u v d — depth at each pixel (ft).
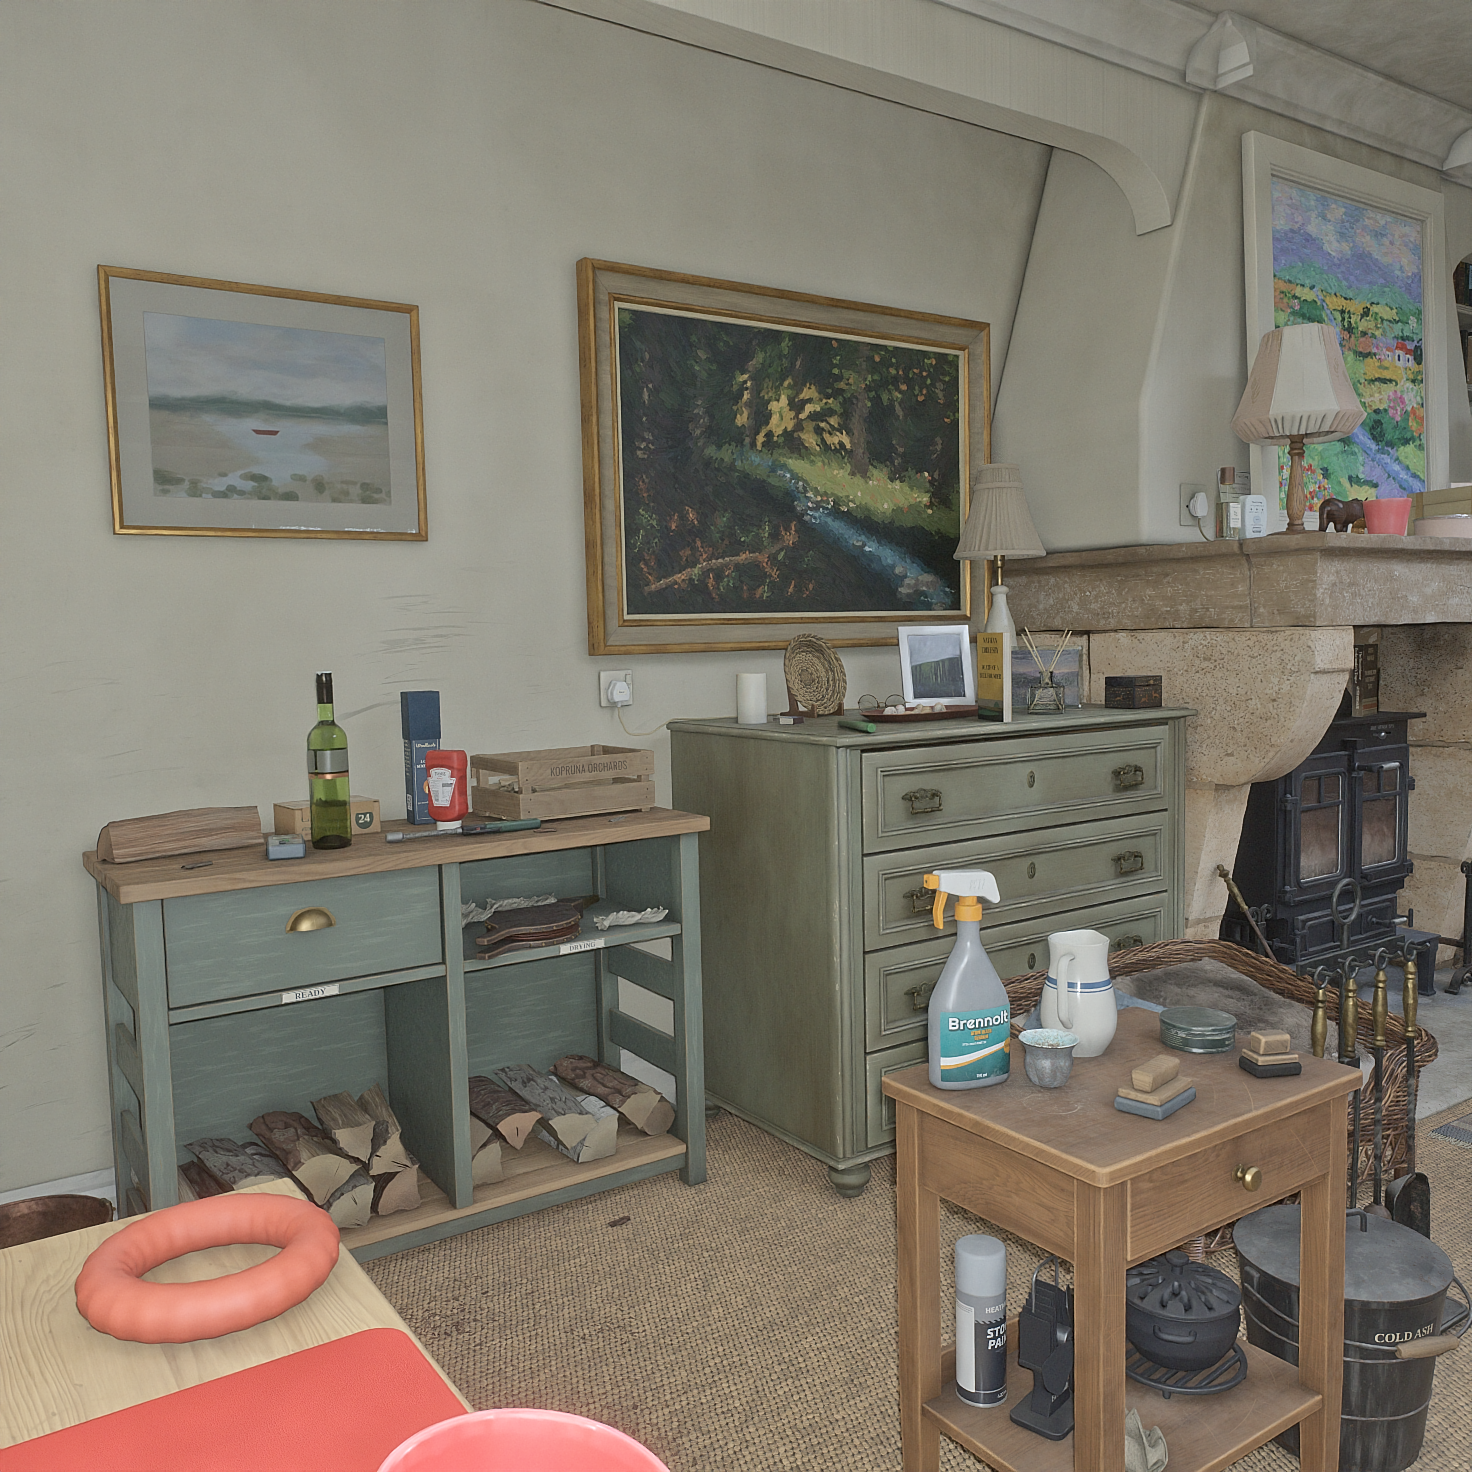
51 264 7.732
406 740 8.812
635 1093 8.912
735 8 8.325
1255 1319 6.045
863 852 8.622
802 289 10.880
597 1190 8.619
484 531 9.388
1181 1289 5.453
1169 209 10.859
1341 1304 5.356
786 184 10.728
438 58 9.000
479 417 9.317
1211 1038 5.504
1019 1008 9.147
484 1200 8.149
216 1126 8.439
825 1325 7.167
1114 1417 4.546
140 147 7.969
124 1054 7.719
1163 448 10.836
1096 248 11.571
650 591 10.133
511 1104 8.599
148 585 8.134
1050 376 11.651
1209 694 10.441
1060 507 11.483
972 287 11.980
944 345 11.668
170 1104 7.019
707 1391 6.569
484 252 9.269
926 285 11.659
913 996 8.928
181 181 8.112
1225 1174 4.825
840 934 8.552
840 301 10.888
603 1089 9.079
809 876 8.740
